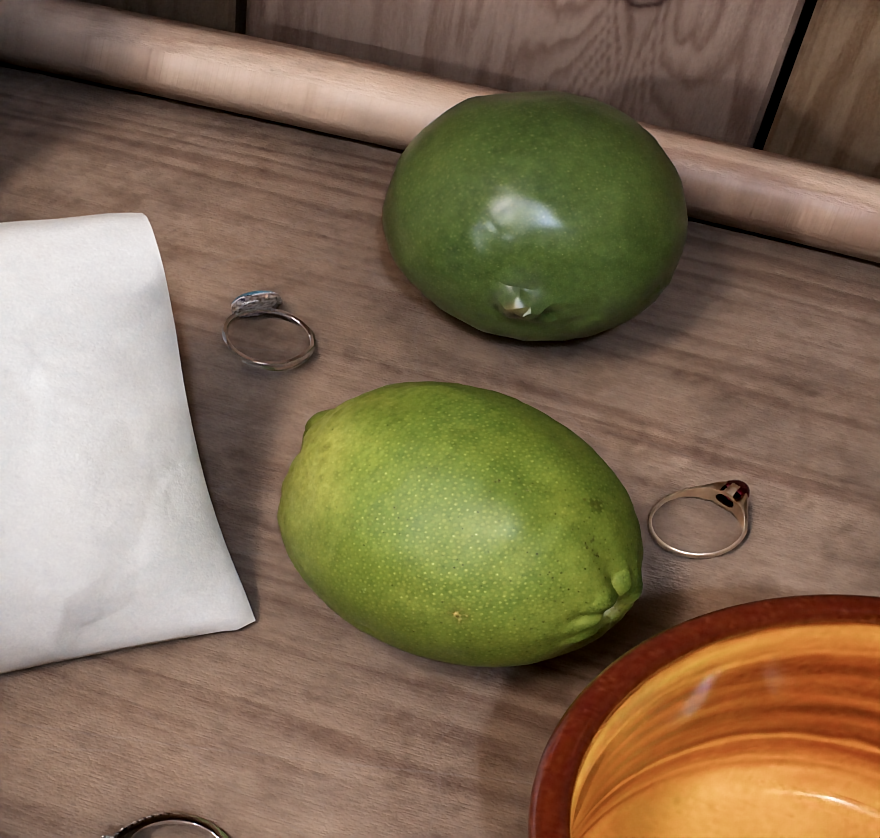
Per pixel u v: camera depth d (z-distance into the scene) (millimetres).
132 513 298
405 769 300
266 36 454
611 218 342
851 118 418
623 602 296
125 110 432
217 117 433
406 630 289
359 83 414
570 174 341
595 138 347
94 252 297
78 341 294
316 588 300
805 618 259
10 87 435
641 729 263
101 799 290
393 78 415
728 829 292
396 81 414
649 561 341
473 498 280
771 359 387
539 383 374
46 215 399
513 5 421
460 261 347
